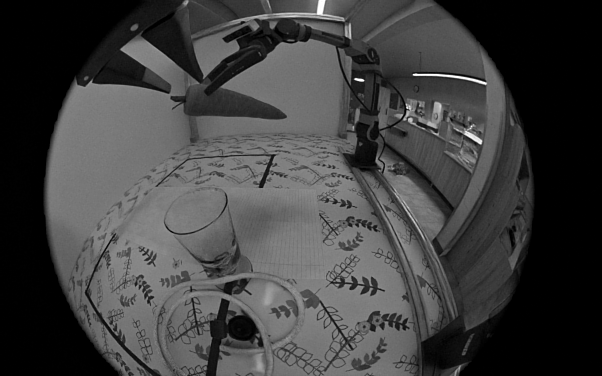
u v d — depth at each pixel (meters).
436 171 1.807
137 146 0.487
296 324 0.161
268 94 0.837
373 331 0.141
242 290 0.208
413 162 2.444
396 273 0.216
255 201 0.391
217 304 0.183
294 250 0.274
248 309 0.176
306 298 0.200
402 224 0.314
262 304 0.191
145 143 0.541
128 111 0.360
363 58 0.304
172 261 0.232
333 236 0.299
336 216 0.346
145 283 0.176
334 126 0.941
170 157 0.736
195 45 0.558
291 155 0.647
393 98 5.626
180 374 0.060
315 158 0.622
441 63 1.312
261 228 0.318
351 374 0.090
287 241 0.291
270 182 0.467
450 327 0.072
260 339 0.146
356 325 0.156
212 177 0.501
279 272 0.237
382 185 0.456
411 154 2.547
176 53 0.061
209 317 0.162
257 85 0.799
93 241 0.192
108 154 0.307
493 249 0.303
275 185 0.453
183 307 0.165
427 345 0.073
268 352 0.119
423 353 0.065
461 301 0.471
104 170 0.297
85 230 0.178
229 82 0.778
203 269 0.231
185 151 0.793
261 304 0.191
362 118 0.468
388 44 1.922
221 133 1.002
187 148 0.843
